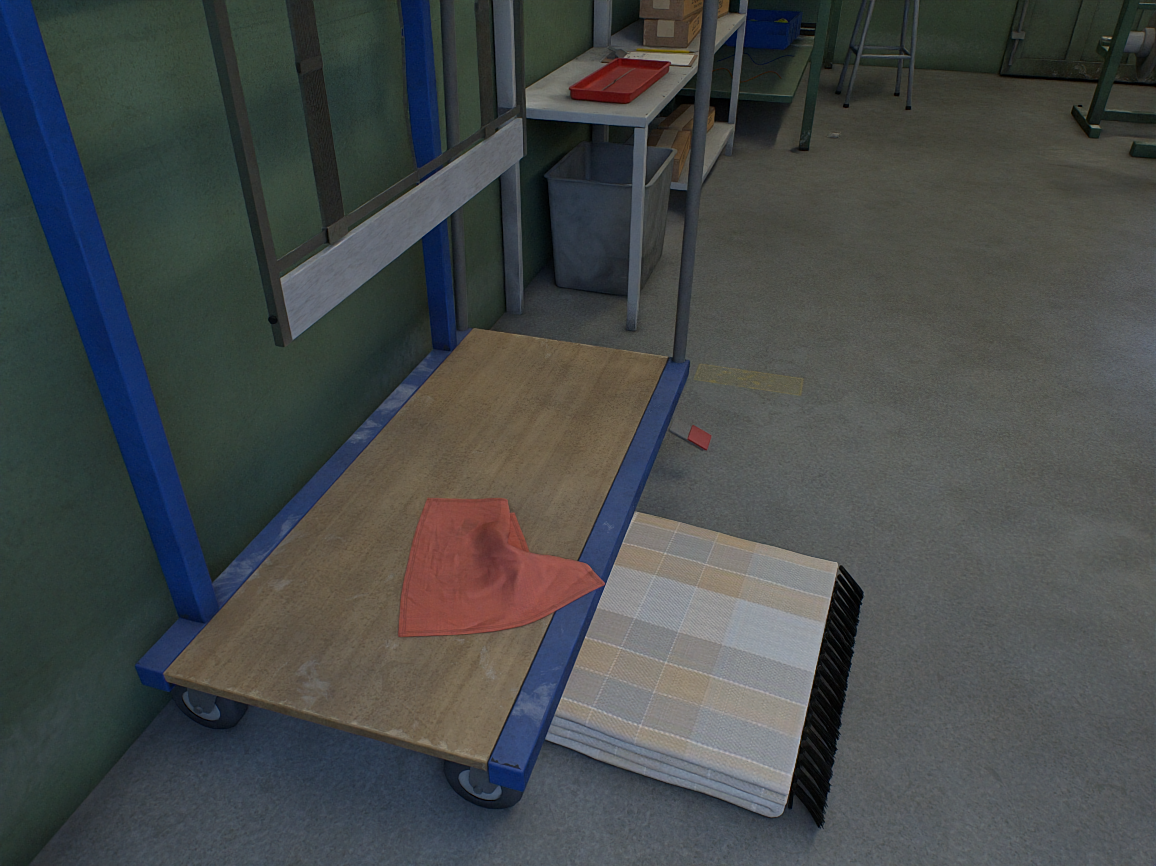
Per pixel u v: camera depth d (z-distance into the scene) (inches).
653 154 92.24
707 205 111.86
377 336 60.72
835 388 72.96
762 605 47.75
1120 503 60.01
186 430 43.21
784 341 80.09
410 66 53.64
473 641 40.46
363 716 36.88
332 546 46.01
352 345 57.59
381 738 36.32
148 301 39.31
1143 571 54.23
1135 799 40.96
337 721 36.68
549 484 50.72
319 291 34.12
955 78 179.57
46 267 33.83
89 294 31.86
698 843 39.00
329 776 41.74
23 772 36.87
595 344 79.37
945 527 57.72
